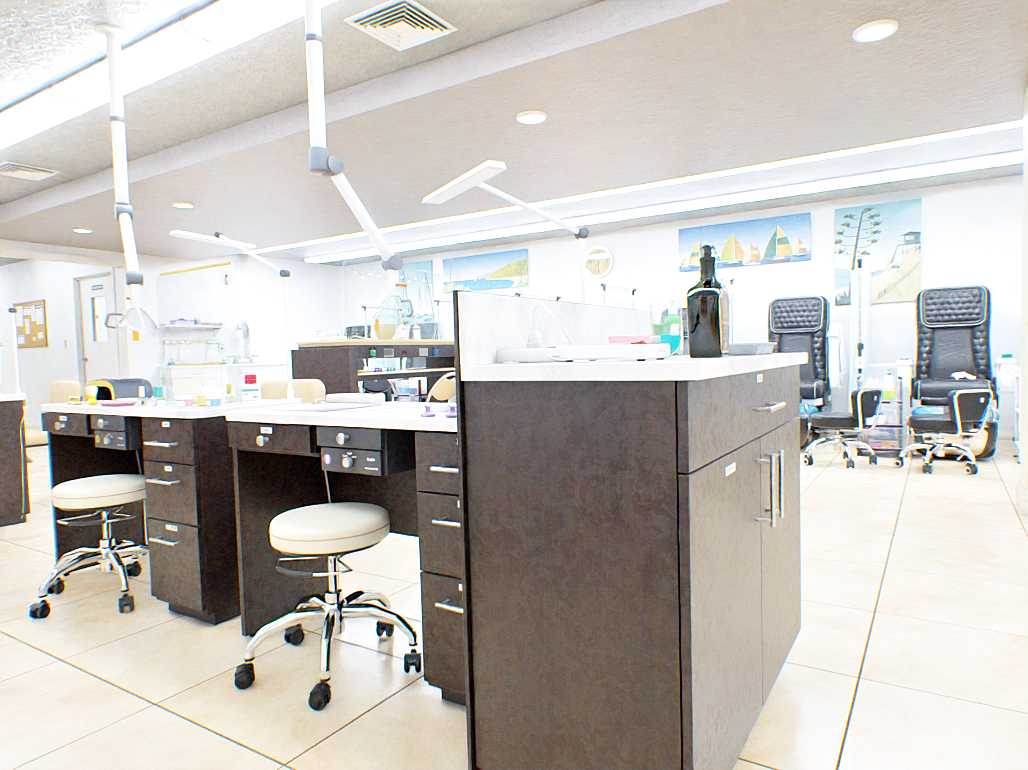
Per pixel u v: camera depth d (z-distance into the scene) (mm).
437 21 2953
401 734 1625
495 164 1551
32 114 3775
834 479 4564
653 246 7902
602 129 3993
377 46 3191
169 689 1882
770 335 6757
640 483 1102
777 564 1641
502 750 1287
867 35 2838
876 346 6710
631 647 1128
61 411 2726
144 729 1679
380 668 1973
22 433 3936
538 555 1217
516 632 1254
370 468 1814
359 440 1823
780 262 7128
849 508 3743
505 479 1247
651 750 1119
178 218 6114
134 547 2690
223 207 5730
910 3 2613
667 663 1095
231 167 4559
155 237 6999
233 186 5054
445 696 1779
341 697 1810
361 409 2074
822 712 1670
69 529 2932
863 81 3376
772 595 1593
